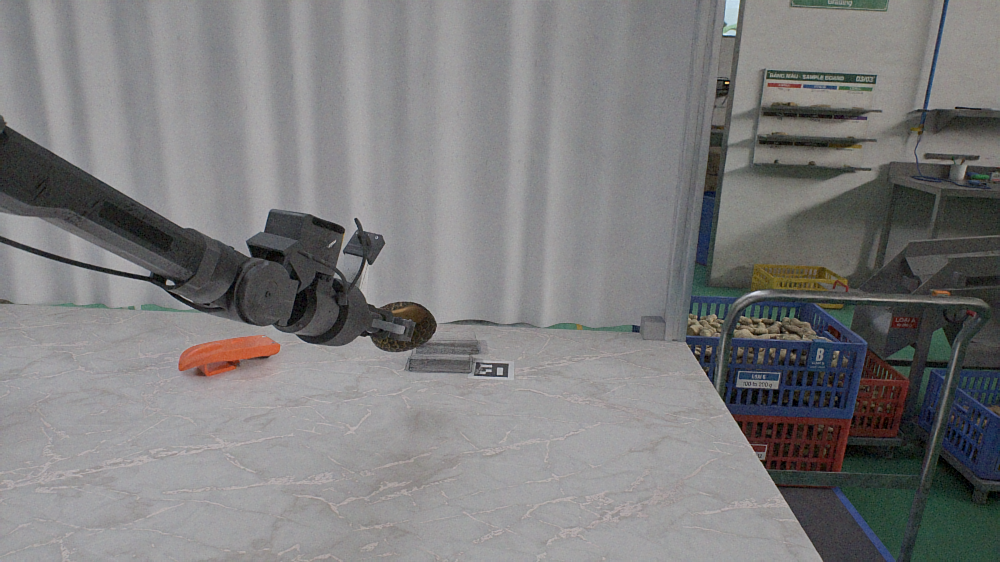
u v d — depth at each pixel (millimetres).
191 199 1232
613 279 1251
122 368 1016
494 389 995
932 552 1966
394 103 1167
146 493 713
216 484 735
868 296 1264
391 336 738
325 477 757
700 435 882
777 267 4519
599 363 1104
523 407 942
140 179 1232
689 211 1153
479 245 1248
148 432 836
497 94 1155
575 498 736
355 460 794
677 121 1163
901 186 4410
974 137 4302
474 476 771
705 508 726
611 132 1162
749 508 728
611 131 1162
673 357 1141
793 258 4577
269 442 825
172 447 805
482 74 1158
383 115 1175
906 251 2684
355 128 1170
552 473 783
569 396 982
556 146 1174
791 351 1999
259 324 569
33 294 1282
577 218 1230
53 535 641
